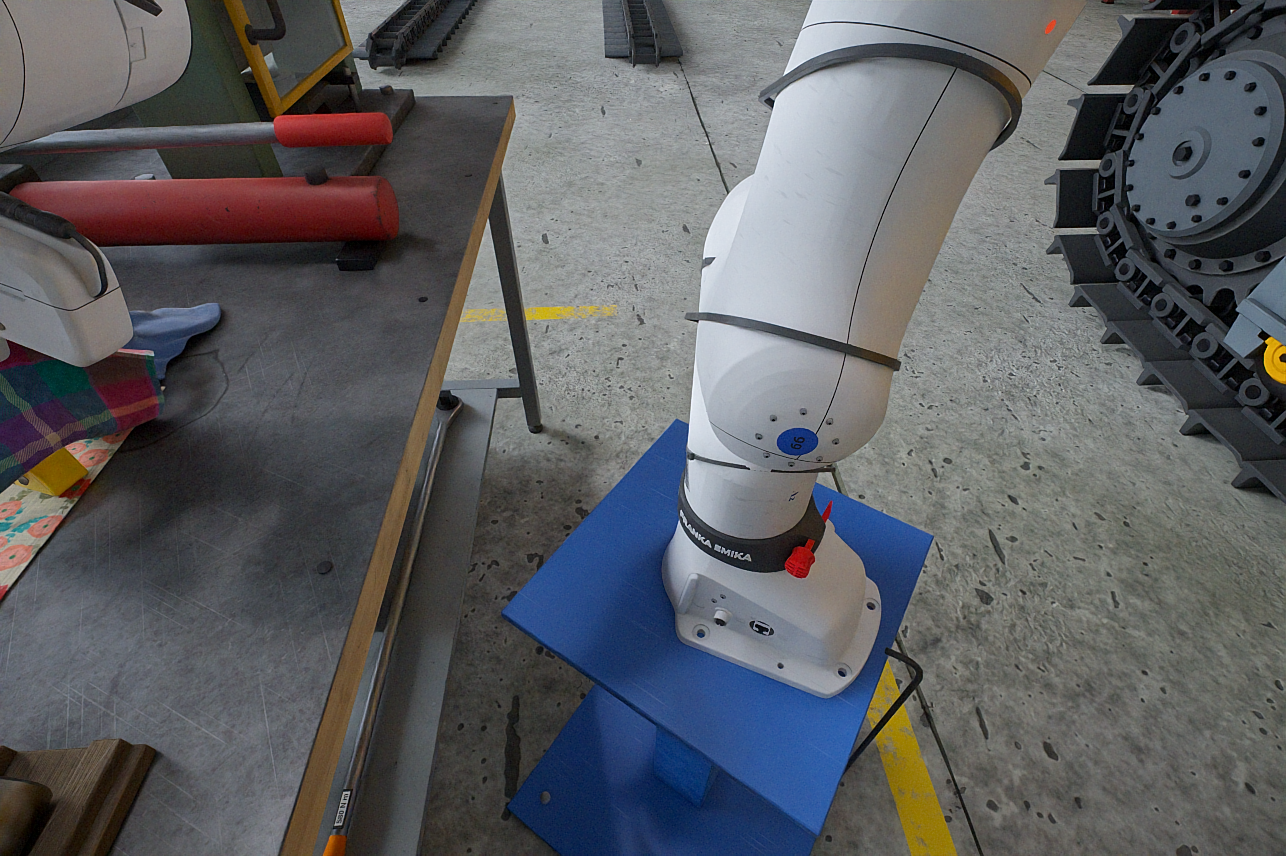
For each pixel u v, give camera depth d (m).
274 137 0.631
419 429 0.538
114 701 0.351
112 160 0.926
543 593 0.608
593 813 1.056
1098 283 2.158
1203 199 1.689
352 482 0.471
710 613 0.565
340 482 0.470
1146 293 2.028
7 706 0.349
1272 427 1.631
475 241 0.792
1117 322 1.985
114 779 0.311
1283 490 1.505
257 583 0.407
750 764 0.498
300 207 0.664
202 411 0.527
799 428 0.295
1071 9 0.238
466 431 1.493
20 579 0.408
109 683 0.358
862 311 0.288
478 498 1.345
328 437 0.505
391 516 0.464
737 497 0.457
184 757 0.330
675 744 0.918
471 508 1.323
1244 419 1.688
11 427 0.405
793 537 0.497
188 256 0.719
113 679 0.360
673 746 0.930
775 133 0.298
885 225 0.280
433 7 5.202
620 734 1.149
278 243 0.743
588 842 1.025
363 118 0.625
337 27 1.010
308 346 0.595
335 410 0.529
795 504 0.471
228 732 0.339
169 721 0.343
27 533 0.433
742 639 0.565
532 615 0.591
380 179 0.681
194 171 0.768
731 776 0.495
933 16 0.234
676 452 0.749
